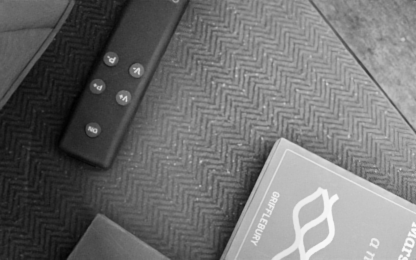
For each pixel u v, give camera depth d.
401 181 0.508
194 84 0.455
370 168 0.499
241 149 0.460
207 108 0.456
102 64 0.408
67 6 0.367
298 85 0.490
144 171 0.429
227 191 0.451
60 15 0.363
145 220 0.424
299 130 0.481
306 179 0.448
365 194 0.464
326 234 0.447
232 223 0.449
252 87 0.472
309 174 0.450
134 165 0.427
